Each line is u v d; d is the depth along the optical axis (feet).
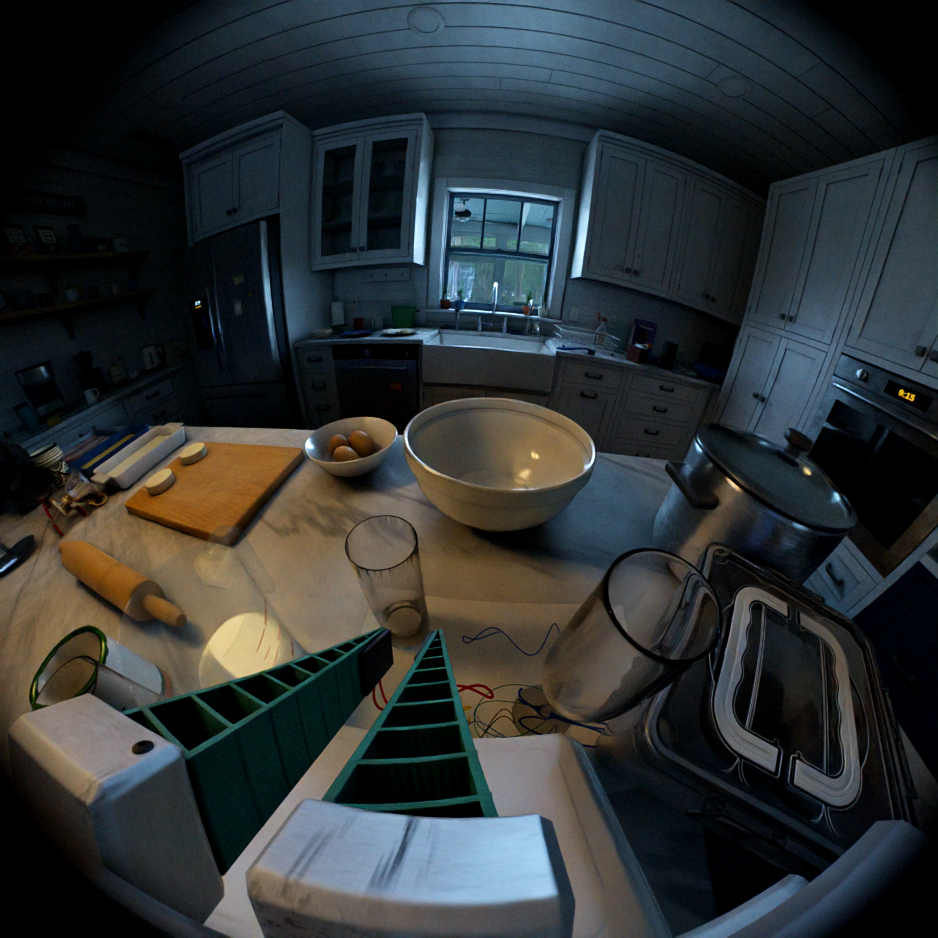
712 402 5.772
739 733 0.321
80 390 2.744
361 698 0.238
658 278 5.167
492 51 1.877
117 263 2.743
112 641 0.343
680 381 5.705
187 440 1.747
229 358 4.733
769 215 2.913
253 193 3.208
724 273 4.788
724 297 5.138
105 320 2.959
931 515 1.122
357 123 3.091
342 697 0.202
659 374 5.662
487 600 1.036
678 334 6.807
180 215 3.835
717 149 3.015
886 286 1.371
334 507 1.356
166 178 2.832
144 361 4.085
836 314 2.253
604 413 6.288
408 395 6.128
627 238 4.731
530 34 1.501
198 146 2.093
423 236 5.452
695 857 0.273
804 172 2.256
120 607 0.520
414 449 1.262
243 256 3.525
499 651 0.870
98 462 1.126
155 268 3.851
